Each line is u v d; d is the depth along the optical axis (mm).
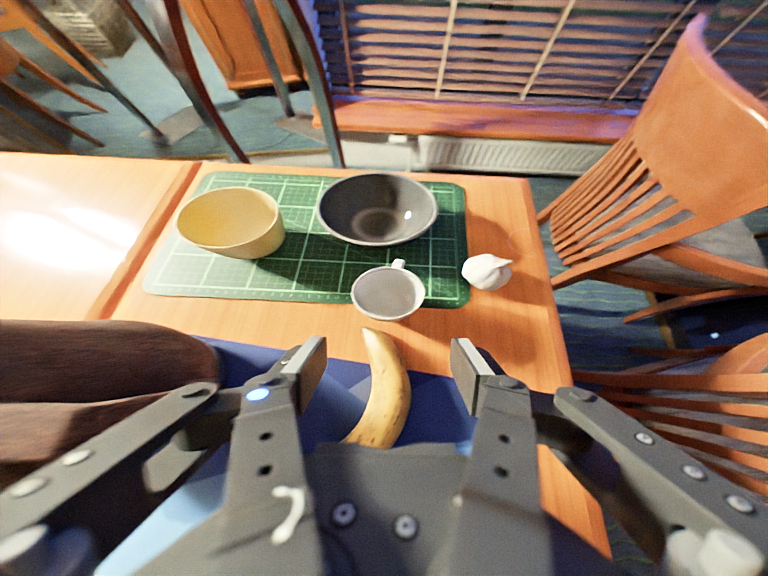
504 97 1188
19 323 134
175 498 210
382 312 276
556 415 76
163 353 182
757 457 336
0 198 349
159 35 499
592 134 1147
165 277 299
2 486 114
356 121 1146
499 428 59
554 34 939
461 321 287
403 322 284
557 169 1356
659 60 1030
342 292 296
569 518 212
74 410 97
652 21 909
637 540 57
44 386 117
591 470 71
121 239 324
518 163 1330
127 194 357
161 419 66
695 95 370
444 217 350
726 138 350
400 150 1357
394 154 1386
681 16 876
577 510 215
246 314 284
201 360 208
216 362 235
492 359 110
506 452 53
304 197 360
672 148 426
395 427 210
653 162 471
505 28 947
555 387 258
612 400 602
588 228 686
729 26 909
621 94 1147
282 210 348
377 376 233
